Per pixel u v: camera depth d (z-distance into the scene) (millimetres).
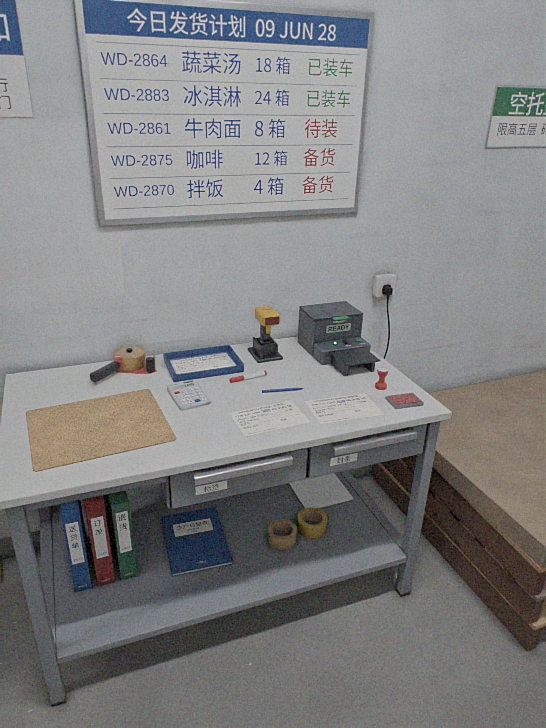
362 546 2031
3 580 2108
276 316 1948
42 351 1916
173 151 1780
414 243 2268
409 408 1743
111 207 1784
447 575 2176
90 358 1987
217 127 1796
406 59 1938
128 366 1916
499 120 2164
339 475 2406
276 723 1652
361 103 1930
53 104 1625
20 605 2008
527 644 1875
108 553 1799
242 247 2014
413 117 2038
